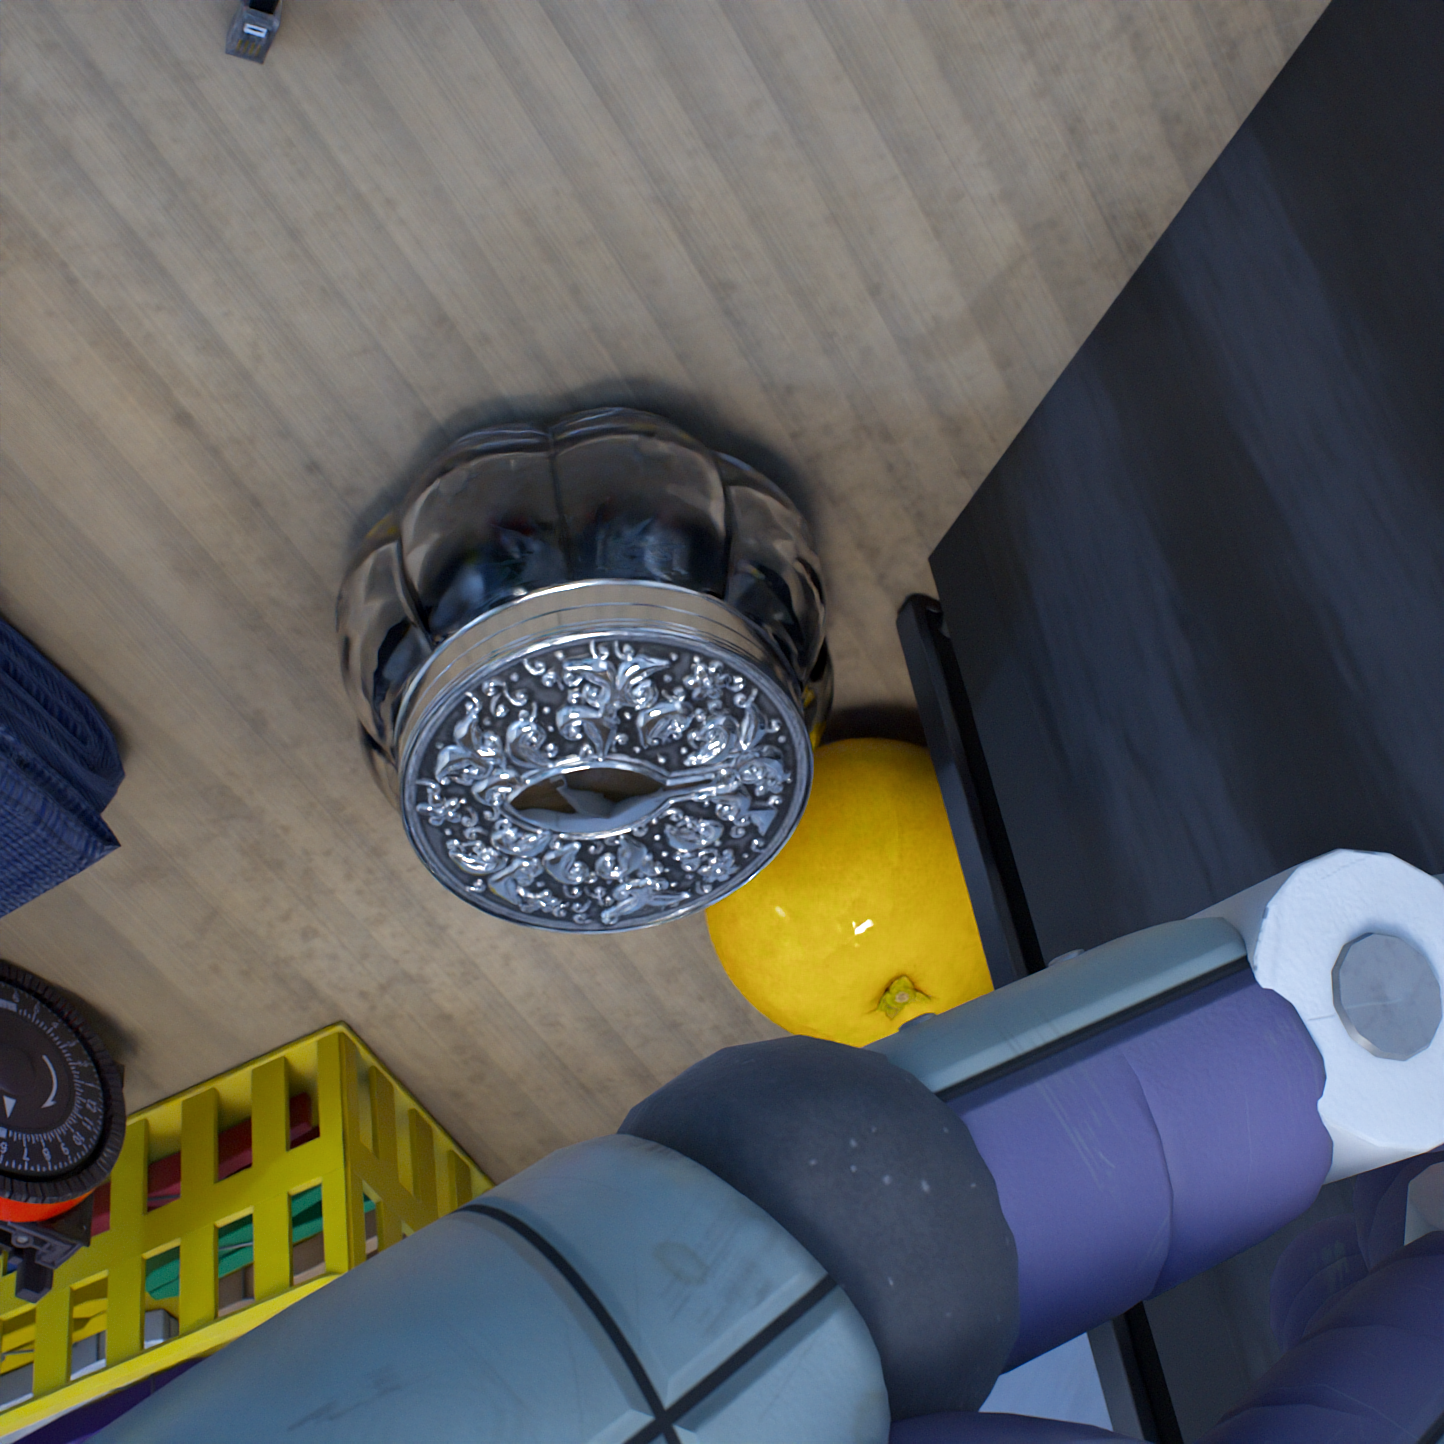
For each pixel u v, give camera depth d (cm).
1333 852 16.0
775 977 68.9
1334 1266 22.1
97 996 75.4
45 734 65.7
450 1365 12.5
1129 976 15.3
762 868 64.8
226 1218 74.4
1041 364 66.1
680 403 65.5
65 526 65.5
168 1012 76.1
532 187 61.3
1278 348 58.8
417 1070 78.9
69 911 73.3
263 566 67.0
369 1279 13.2
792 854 68.4
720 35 59.6
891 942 68.0
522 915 64.8
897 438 67.0
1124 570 61.4
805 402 65.9
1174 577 59.6
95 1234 79.3
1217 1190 15.0
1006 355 65.8
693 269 63.2
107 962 74.6
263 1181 74.6
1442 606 51.7
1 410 63.2
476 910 75.2
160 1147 79.1
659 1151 13.9
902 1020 69.6
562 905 64.6
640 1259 13.1
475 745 60.9
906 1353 13.8
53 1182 71.1
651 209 62.1
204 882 73.2
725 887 65.1
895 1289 13.8
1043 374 66.3
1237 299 60.7
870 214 62.9
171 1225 75.0
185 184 60.2
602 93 60.1
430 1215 77.2
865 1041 70.0
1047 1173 14.5
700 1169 13.8
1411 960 15.9
